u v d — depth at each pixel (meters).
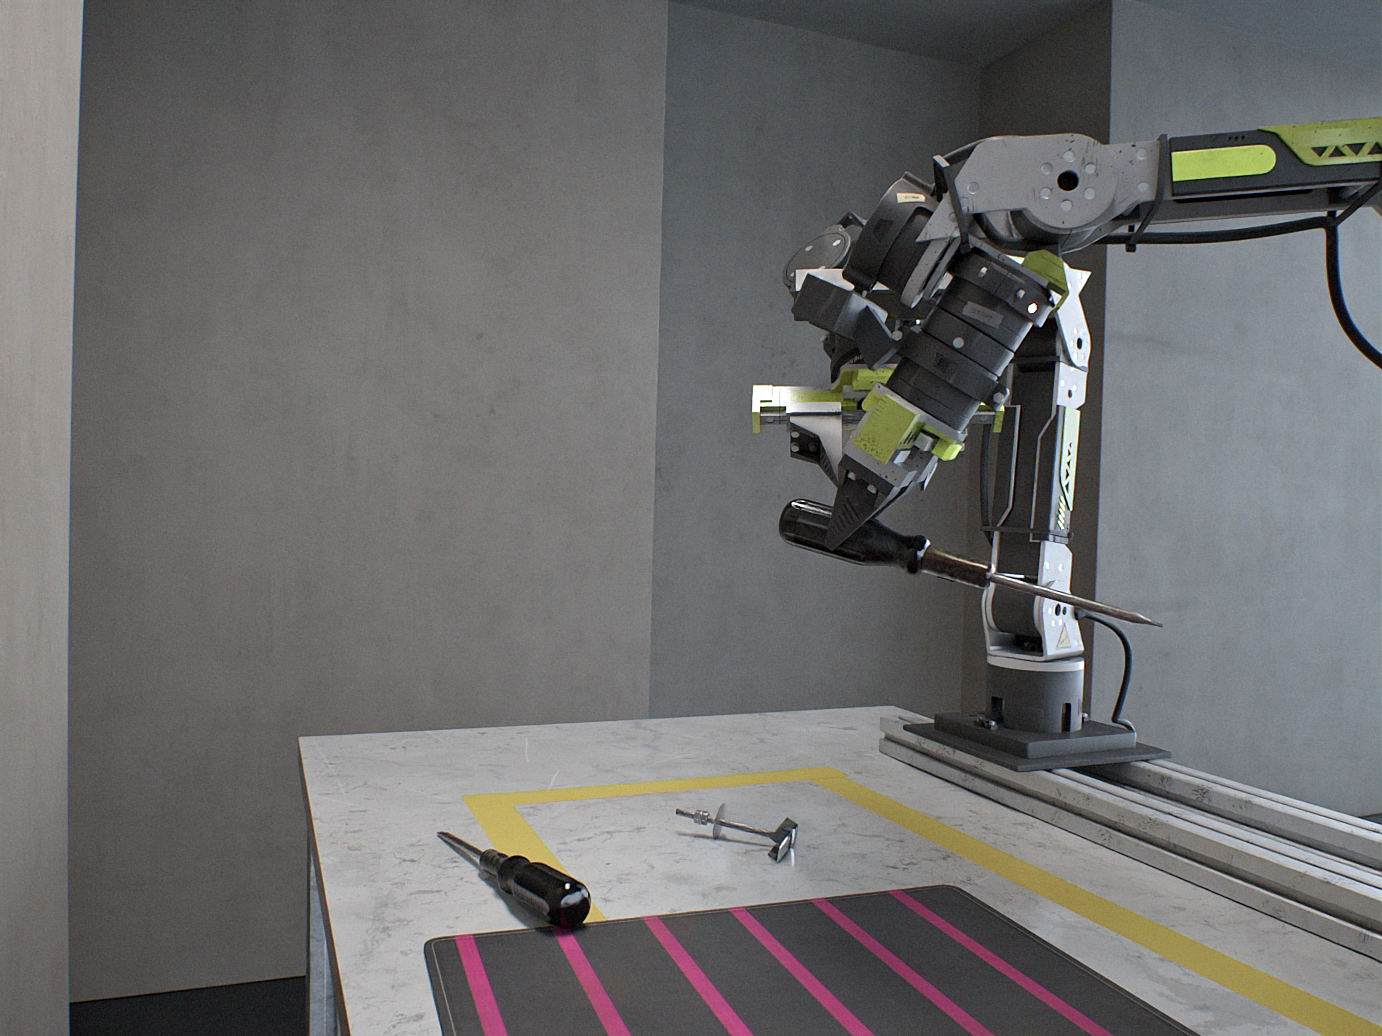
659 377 3.235
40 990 0.825
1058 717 1.042
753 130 3.325
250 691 2.160
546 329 2.367
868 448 0.593
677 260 3.245
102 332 2.037
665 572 3.263
